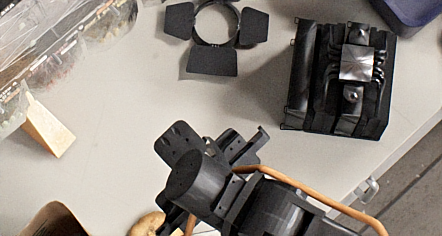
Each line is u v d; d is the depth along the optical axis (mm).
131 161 1802
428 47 1831
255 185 1375
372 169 1783
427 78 1818
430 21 1830
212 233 1768
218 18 1857
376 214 2616
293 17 1853
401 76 1820
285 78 1827
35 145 1814
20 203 1791
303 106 1687
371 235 2604
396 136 1795
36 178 1801
